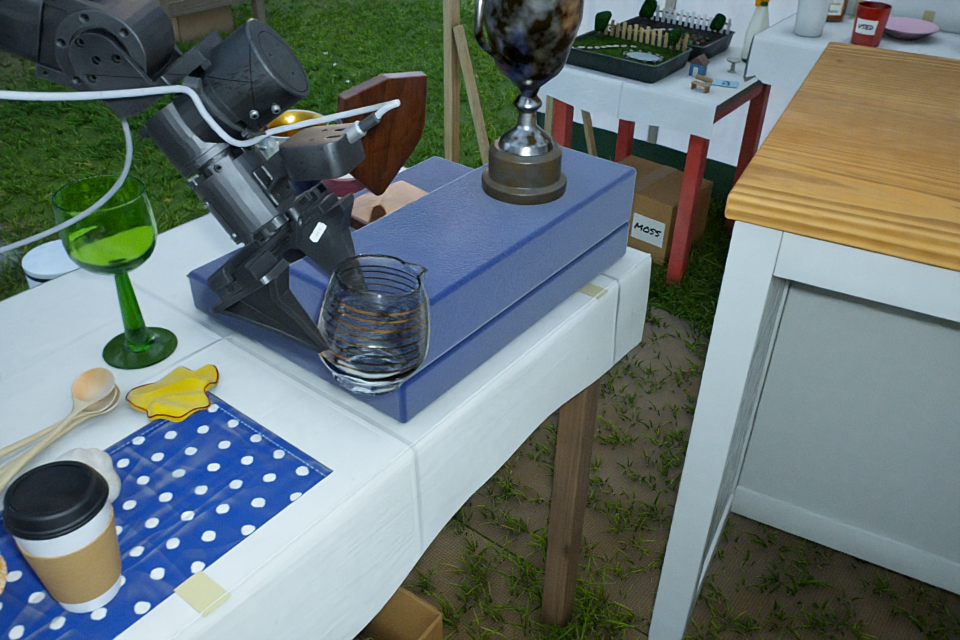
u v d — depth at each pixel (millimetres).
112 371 838
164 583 625
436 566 1553
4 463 728
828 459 1298
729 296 893
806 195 826
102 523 569
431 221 862
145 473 720
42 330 895
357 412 792
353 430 771
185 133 578
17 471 705
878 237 777
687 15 2464
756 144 2493
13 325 902
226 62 554
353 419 784
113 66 542
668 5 2619
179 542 658
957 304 790
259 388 820
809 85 1107
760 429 1331
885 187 844
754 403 1280
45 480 567
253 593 637
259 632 657
